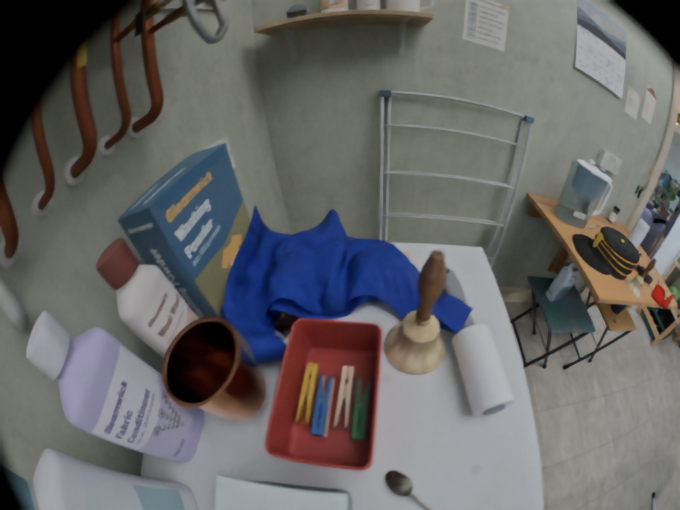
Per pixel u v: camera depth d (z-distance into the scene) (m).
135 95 0.142
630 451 0.786
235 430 0.262
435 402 0.286
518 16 0.236
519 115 0.567
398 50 0.455
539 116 0.559
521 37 0.312
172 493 0.168
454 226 1.044
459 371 0.308
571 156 0.651
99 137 0.120
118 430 0.126
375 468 0.243
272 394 0.292
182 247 0.226
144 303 0.187
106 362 0.123
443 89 0.560
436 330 0.280
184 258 0.232
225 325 0.217
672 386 0.936
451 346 0.329
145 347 0.301
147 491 0.133
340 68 0.512
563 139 0.603
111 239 0.211
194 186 0.224
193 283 0.258
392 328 0.337
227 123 0.442
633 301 0.511
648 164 0.482
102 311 0.207
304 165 0.817
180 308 0.250
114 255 0.142
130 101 0.140
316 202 0.960
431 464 0.244
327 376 0.304
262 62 0.455
